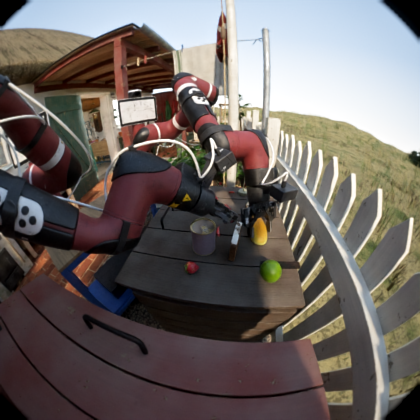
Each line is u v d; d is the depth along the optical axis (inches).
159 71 87.01
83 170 92.29
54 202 6.62
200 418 3.22
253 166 17.50
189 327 21.92
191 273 16.32
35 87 36.44
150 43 42.30
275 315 14.62
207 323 18.82
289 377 5.05
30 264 40.91
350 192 11.92
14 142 6.25
